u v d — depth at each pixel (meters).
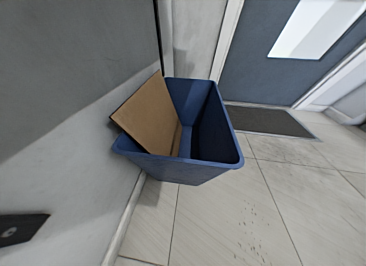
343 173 0.495
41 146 0.120
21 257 0.115
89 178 0.188
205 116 0.525
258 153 0.566
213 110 0.388
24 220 0.107
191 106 0.576
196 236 0.329
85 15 0.149
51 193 0.135
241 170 0.493
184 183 0.406
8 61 0.092
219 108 0.321
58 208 0.145
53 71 0.122
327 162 0.536
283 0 0.497
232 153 0.201
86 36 0.153
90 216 0.200
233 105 0.929
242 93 0.895
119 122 0.192
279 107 0.933
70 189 0.158
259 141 0.629
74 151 0.157
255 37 0.611
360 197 0.423
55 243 0.147
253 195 0.418
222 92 0.915
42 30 0.110
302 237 0.334
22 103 0.103
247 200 0.404
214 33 0.609
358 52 0.583
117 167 0.264
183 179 0.330
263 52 0.659
